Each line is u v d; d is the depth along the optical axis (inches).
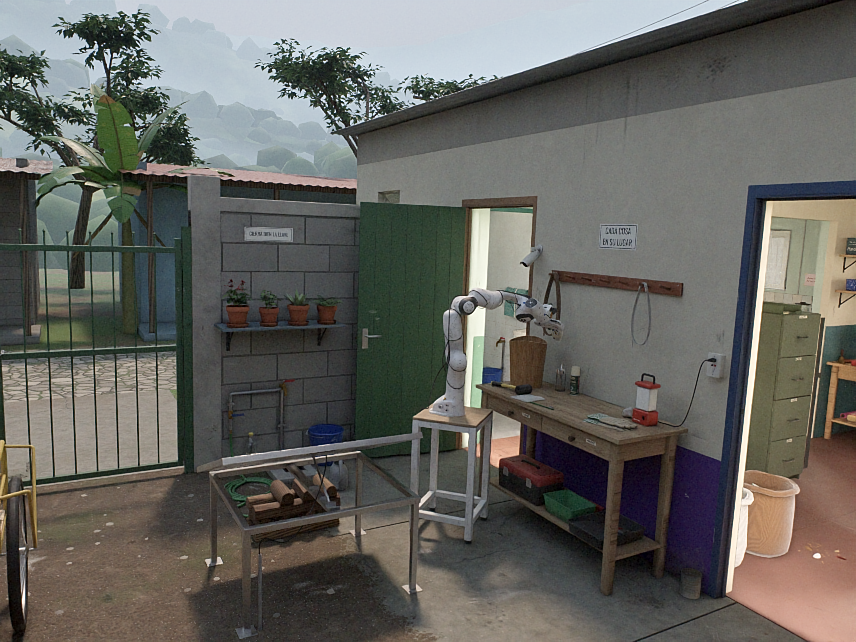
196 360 185.42
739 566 145.65
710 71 128.66
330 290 202.52
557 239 169.92
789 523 148.60
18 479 114.18
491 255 305.17
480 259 216.31
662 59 138.67
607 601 129.66
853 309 248.08
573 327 165.75
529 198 179.17
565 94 165.26
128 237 418.02
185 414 185.72
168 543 146.63
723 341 128.33
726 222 126.86
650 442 133.47
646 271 144.57
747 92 121.95
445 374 211.34
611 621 122.86
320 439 196.24
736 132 124.31
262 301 186.48
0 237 403.49
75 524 154.02
